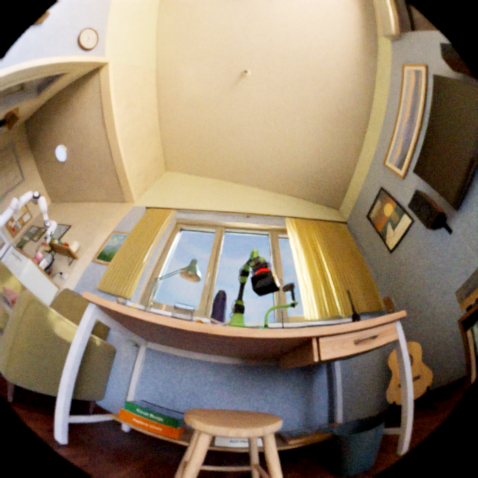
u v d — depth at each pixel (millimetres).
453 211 484
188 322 474
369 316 1063
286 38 1121
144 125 2135
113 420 409
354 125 1518
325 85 1371
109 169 1926
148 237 1695
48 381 201
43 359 242
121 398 575
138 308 1094
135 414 393
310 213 2203
